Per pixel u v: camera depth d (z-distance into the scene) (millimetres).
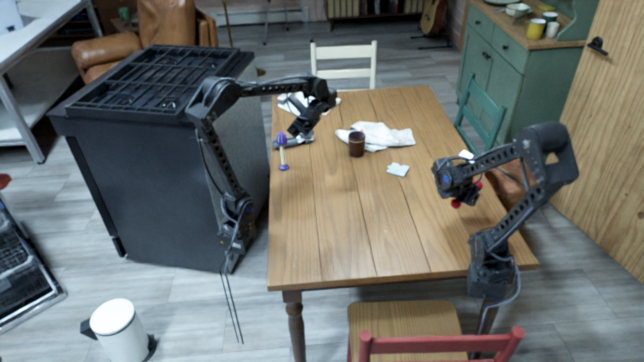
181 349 2024
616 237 2302
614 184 2245
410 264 1405
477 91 2086
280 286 1362
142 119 1835
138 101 2004
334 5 5126
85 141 1965
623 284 2232
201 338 2065
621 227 2260
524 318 2093
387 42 4992
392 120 2128
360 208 1627
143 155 1947
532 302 2163
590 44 2139
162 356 2000
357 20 5635
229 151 2168
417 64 4479
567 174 933
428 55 4653
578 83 2326
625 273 2286
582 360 1920
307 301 2210
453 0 4814
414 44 4915
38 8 3826
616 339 1994
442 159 1420
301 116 1579
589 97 2279
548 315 2102
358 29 5367
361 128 2008
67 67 4094
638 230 2170
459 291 2228
